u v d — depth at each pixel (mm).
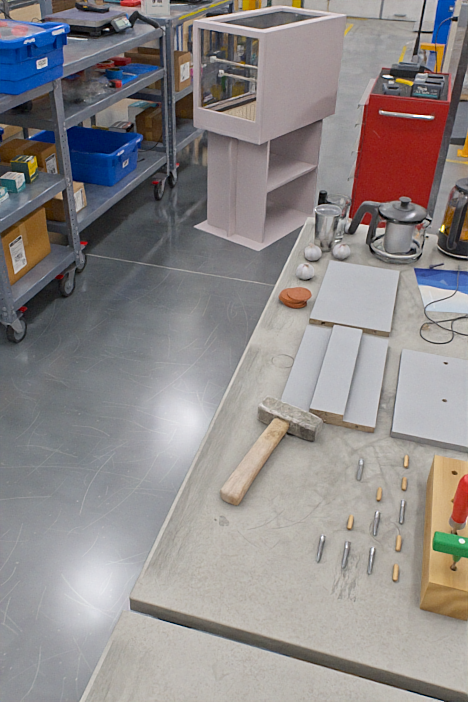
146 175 4043
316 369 1455
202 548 1073
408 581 1033
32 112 3132
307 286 1790
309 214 4279
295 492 1178
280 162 4105
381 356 1503
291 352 1533
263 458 1209
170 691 881
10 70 2461
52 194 2956
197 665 912
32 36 2467
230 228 3944
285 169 4005
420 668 918
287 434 1303
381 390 1426
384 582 1030
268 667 912
